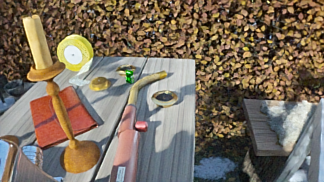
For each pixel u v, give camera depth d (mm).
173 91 389
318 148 342
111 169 244
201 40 1145
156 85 409
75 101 353
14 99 990
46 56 175
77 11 1043
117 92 392
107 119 326
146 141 284
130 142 253
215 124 1334
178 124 312
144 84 397
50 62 181
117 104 360
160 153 265
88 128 301
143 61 506
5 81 1059
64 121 218
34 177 115
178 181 228
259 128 872
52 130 293
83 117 316
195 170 1208
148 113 336
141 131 291
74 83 428
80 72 470
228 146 1361
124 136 262
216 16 976
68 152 251
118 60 517
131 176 212
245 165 1074
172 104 352
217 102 1381
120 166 219
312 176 316
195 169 1214
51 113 329
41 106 346
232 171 1185
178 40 1151
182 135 292
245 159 1096
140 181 229
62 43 436
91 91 398
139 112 339
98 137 292
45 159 254
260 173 972
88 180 230
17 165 93
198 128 1407
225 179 1141
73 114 323
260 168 960
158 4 1087
